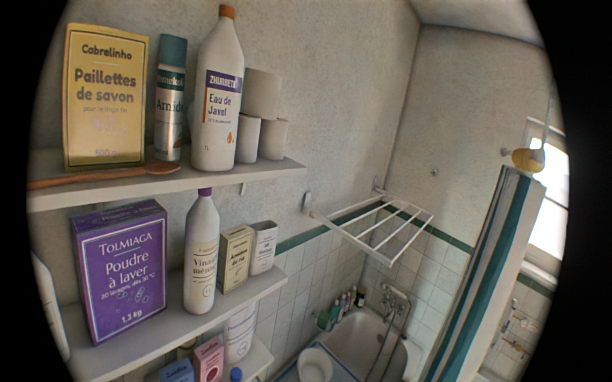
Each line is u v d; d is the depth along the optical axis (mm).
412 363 1741
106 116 388
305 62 928
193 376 684
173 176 457
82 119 360
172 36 452
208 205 575
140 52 401
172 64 467
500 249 492
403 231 1950
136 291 524
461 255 1665
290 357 1575
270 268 857
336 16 988
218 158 523
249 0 680
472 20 1376
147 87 547
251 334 931
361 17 1125
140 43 397
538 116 1284
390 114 1723
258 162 672
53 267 472
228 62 478
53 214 454
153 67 545
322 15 924
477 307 520
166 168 467
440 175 1739
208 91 472
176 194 682
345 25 1050
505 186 496
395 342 1965
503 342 1477
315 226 1345
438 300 1791
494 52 1428
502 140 1449
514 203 473
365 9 1131
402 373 1718
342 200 1513
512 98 1385
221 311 654
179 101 499
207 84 468
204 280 602
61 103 419
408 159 1890
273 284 798
